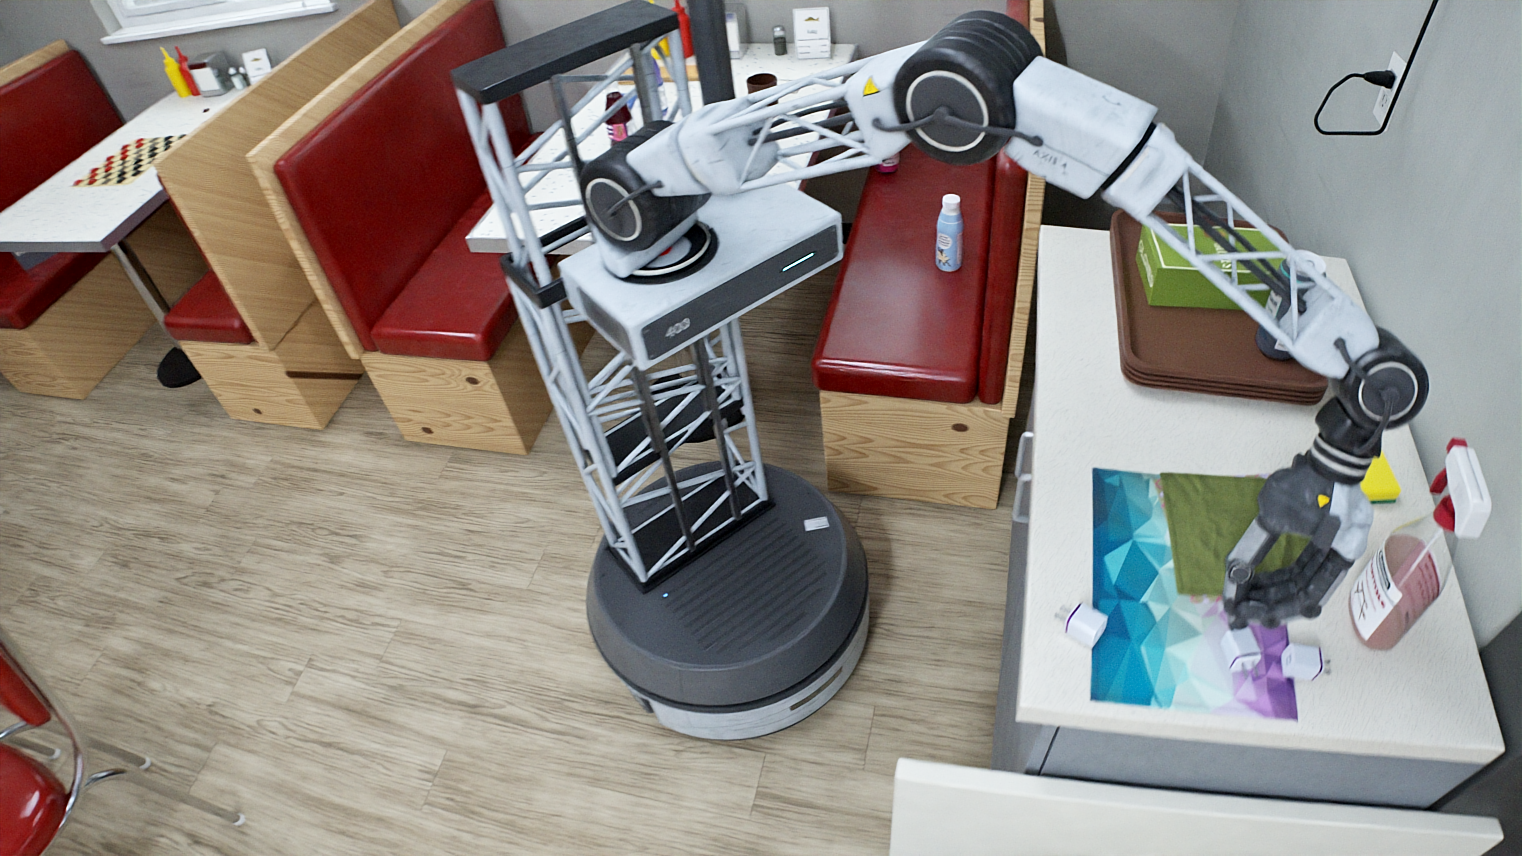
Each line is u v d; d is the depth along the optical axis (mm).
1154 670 892
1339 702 840
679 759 1817
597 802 1759
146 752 1867
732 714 1685
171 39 2847
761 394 2551
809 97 812
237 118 2062
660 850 1682
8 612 2194
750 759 1807
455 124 2449
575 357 1321
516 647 2032
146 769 1835
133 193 2360
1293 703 846
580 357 2726
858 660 1949
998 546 2127
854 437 2109
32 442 2728
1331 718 830
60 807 1327
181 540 2340
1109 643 920
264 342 2300
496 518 2310
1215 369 1143
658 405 1639
